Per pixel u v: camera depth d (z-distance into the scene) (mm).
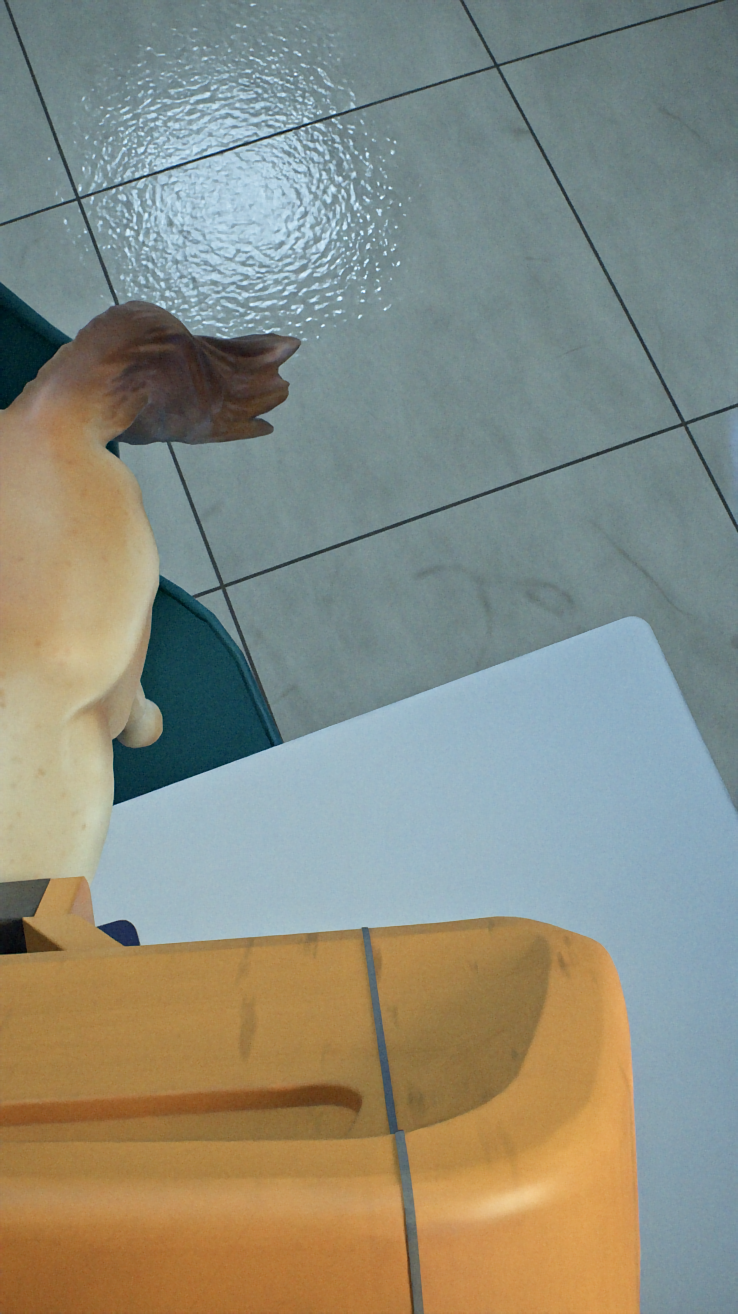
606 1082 142
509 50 1669
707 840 628
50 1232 121
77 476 256
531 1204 125
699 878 623
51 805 247
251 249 1586
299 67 1665
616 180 1609
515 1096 137
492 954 179
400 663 1432
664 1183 583
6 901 230
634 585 1455
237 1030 167
